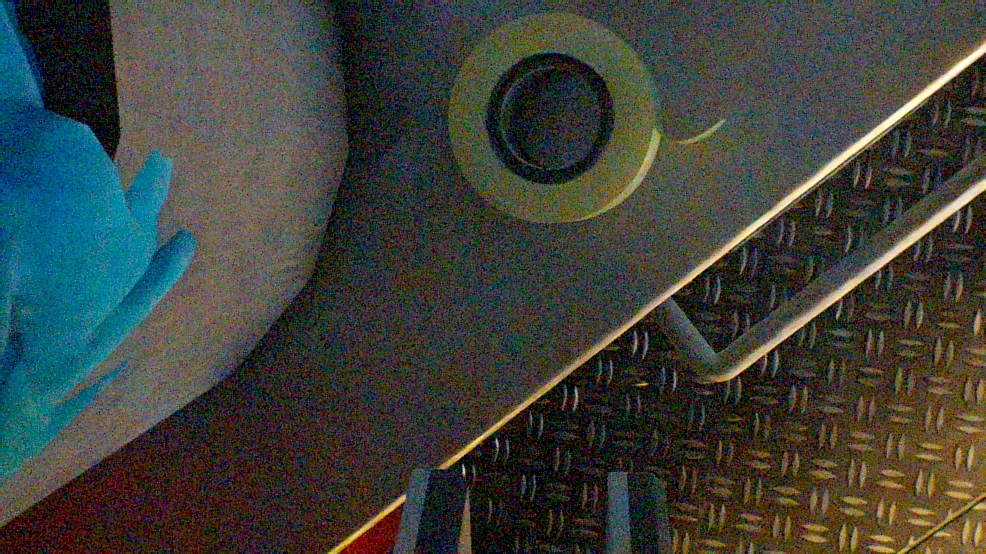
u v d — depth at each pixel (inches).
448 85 15.60
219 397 16.45
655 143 14.80
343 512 16.19
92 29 8.77
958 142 47.37
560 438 51.07
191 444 16.56
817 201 48.52
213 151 10.75
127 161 9.06
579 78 14.51
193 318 11.69
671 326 19.76
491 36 14.69
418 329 15.85
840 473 48.93
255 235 12.77
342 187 15.95
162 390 12.64
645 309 15.31
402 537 8.14
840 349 48.66
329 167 14.81
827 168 14.79
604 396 50.61
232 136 11.17
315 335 16.13
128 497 16.79
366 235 15.92
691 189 15.08
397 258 15.86
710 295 49.54
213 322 12.33
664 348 50.02
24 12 8.74
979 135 47.21
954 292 47.70
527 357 15.59
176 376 12.74
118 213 8.81
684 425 50.03
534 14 14.57
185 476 16.61
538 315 15.54
